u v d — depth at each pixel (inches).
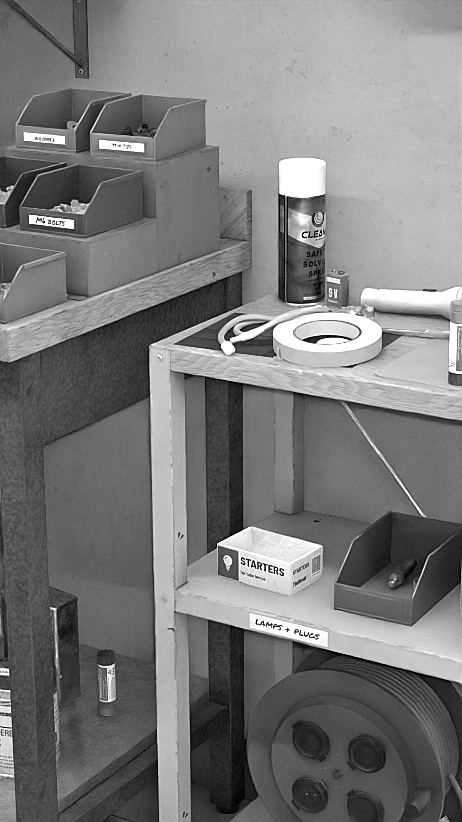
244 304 100.20
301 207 92.05
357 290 96.15
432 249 93.15
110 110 92.44
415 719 90.46
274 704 94.42
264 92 95.89
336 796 93.59
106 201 86.92
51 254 85.07
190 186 92.29
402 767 91.10
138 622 110.60
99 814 95.14
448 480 96.34
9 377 83.26
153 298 90.65
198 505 105.70
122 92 100.68
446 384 80.25
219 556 91.74
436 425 95.82
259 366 84.11
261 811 102.82
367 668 94.12
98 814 95.05
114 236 87.22
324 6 92.66
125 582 110.28
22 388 83.19
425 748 90.60
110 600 111.32
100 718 102.75
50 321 83.55
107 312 87.38
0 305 81.57
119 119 93.30
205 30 96.78
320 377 82.50
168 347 86.67
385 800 92.17
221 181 98.82
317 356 83.09
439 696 94.59
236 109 97.08
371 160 93.62
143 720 102.48
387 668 94.34
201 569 92.98
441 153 91.42
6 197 90.83
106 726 101.83
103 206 86.76
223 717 105.07
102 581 111.25
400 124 92.19
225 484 101.09
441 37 89.72
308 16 93.30
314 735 92.92
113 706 103.01
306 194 91.88
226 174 98.53
